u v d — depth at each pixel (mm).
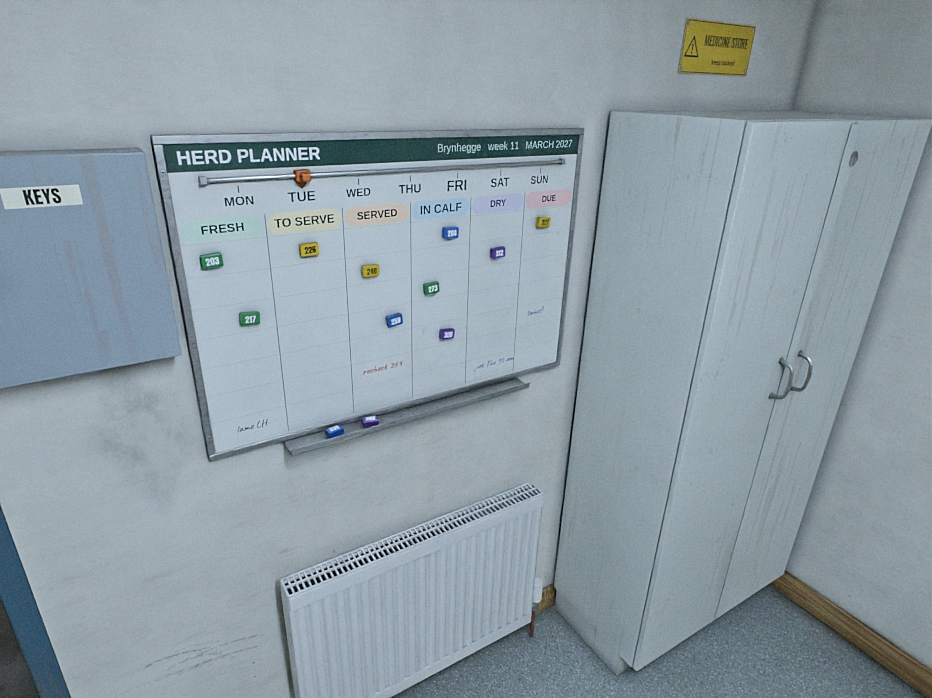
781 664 2007
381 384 1433
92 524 1196
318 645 1495
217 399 1227
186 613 1390
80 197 923
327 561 1496
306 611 1438
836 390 1888
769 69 1789
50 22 888
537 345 1670
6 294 918
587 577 1973
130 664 1360
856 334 1815
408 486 1621
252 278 1175
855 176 1476
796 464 1932
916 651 1921
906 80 1644
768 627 2145
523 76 1349
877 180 1542
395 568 1548
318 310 1275
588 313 1716
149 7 944
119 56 947
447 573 1669
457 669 1959
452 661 1824
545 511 1997
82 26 909
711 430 1554
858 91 1748
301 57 1089
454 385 1559
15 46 877
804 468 1980
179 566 1336
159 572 1315
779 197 1334
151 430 1191
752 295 1422
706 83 1669
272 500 1404
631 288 1556
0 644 2000
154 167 1028
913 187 1679
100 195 937
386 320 1368
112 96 961
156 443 1206
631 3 1435
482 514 1676
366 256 1289
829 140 1358
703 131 1290
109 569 1250
